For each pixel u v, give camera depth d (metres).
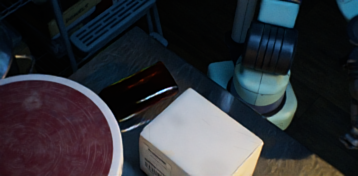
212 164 0.937
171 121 0.988
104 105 0.980
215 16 2.638
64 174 0.891
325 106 2.332
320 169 1.108
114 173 0.897
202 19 2.622
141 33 1.318
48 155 0.911
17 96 0.983
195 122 0.989
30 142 0.925
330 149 2.201
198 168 0.932
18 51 1.966
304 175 1.098
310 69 2.456
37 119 0.954
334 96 2.367
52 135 0.935
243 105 1.199
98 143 0.929
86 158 0.910
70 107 0.972
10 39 1.277
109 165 0.904
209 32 2.571
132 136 1.138
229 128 0.984
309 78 2.424
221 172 0.929
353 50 1.050
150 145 0.966
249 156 0.951
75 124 0.951
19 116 0.956
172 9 2.655
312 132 2.248
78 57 2.444
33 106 0.971
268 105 1.314
